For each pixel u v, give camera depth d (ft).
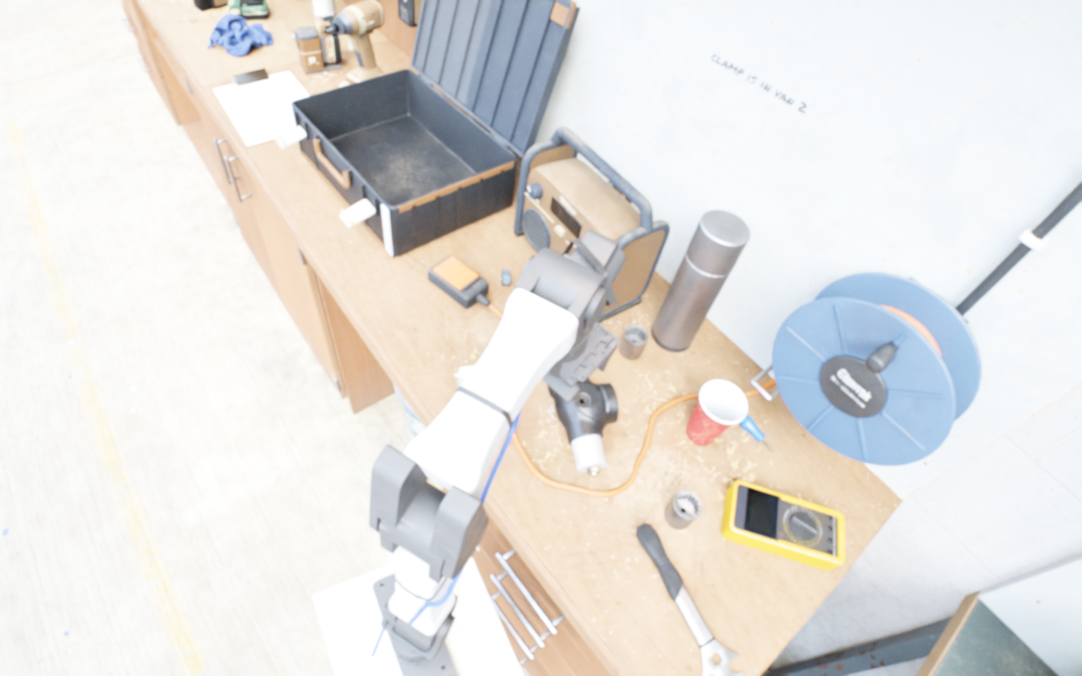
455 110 4.134
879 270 2.646
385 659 2.457
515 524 2.742
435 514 1.578
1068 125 1.817
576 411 2.923
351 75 4.541
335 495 5.629
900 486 3.060
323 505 5.548
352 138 4.404
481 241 3.912
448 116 4.247
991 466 2.639
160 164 8.309
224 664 4.555
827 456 3.211
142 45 7.872
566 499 2.856
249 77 4.755
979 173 2.118
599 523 2.800
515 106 3.775
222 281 7.088
